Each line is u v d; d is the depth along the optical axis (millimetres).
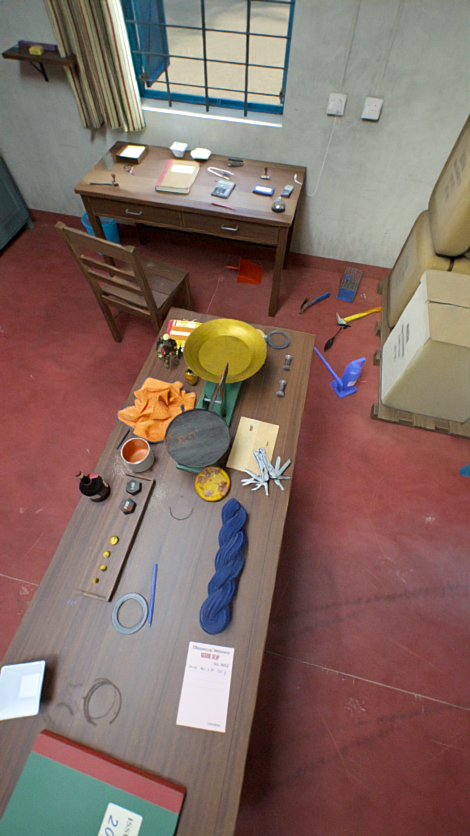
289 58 1832
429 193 2212
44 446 2011
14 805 650
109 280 1856
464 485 1941
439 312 1636
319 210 2464
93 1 1733
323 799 1301
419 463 2004
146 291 1770
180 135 2265
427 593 1661
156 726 729
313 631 1573
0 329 2464
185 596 853
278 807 1288
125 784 667
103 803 654
